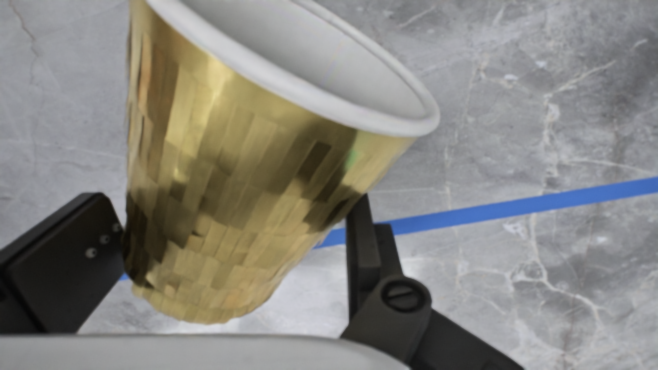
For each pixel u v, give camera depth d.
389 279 0.071
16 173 0.236
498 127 0.236
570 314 0.246
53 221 0.089
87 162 0.235
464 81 0.234
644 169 0.239
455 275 0.243
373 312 0.063
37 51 0.230
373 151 0.062
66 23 0.229
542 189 0.239
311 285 0.243
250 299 0.104
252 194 0.064
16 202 0.237
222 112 0.053
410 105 0.095
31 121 0.233
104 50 0.231
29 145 0.234
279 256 0.084
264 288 0.103
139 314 0.243
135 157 0.070
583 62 0.234
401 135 0.060
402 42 0.232
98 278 0.102
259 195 0.064
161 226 0.077
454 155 0.237
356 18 0.230
